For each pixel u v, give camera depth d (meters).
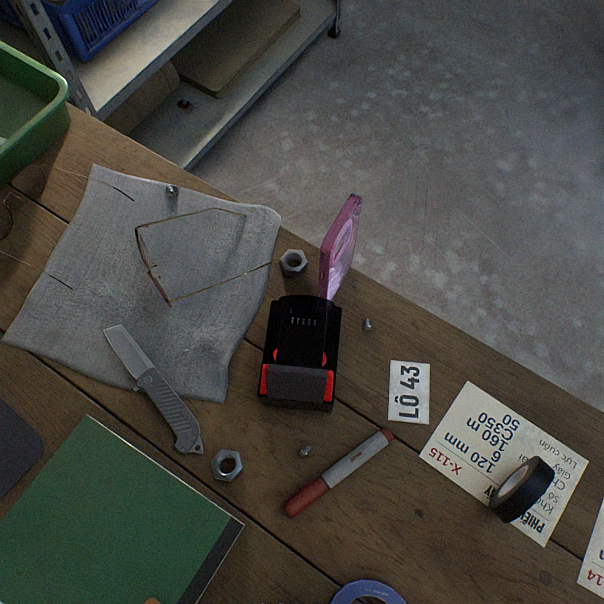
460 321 1.530
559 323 1.525
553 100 1.883
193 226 0.673
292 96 1.899
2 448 0.557
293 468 0.549
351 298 0.630
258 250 0.657
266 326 0.615
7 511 0.533
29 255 0.657
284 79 1.934
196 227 0.672
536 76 1.932
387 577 0.506
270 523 0.527
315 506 0.533
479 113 1.860
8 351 0.605
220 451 0.541
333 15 1.909
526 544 0.518
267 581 0.506
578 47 1.993
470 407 0.574
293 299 0.576
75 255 0.656
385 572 0.508
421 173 1.752
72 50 1.227
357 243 1.642
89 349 0.604
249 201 1.710
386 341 0.607
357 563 0.512
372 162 1.773
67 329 0.615
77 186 0.701
